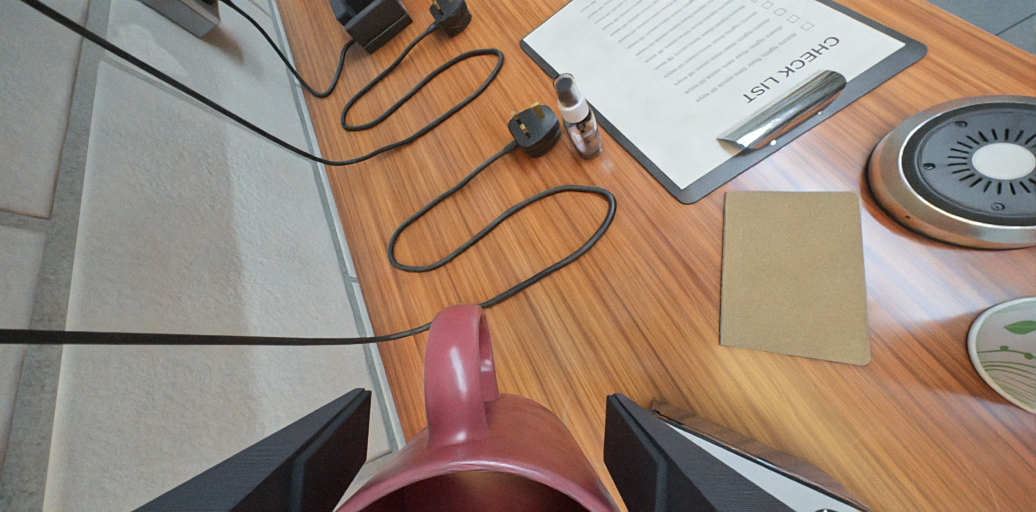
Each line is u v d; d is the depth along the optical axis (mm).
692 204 305
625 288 305
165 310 245
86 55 310
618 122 350
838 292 247
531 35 427
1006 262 224
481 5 484
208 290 277
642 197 323
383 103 500
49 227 220
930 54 273
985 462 203
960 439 210
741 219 284
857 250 250
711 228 294
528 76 416
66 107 268
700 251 292
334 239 451
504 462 68
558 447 91
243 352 272
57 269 211
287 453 59
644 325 291
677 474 62
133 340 176
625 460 80
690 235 298
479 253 369
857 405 230
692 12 355
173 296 254
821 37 302
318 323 349
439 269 382
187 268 274
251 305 300
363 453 88
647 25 370
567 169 360
